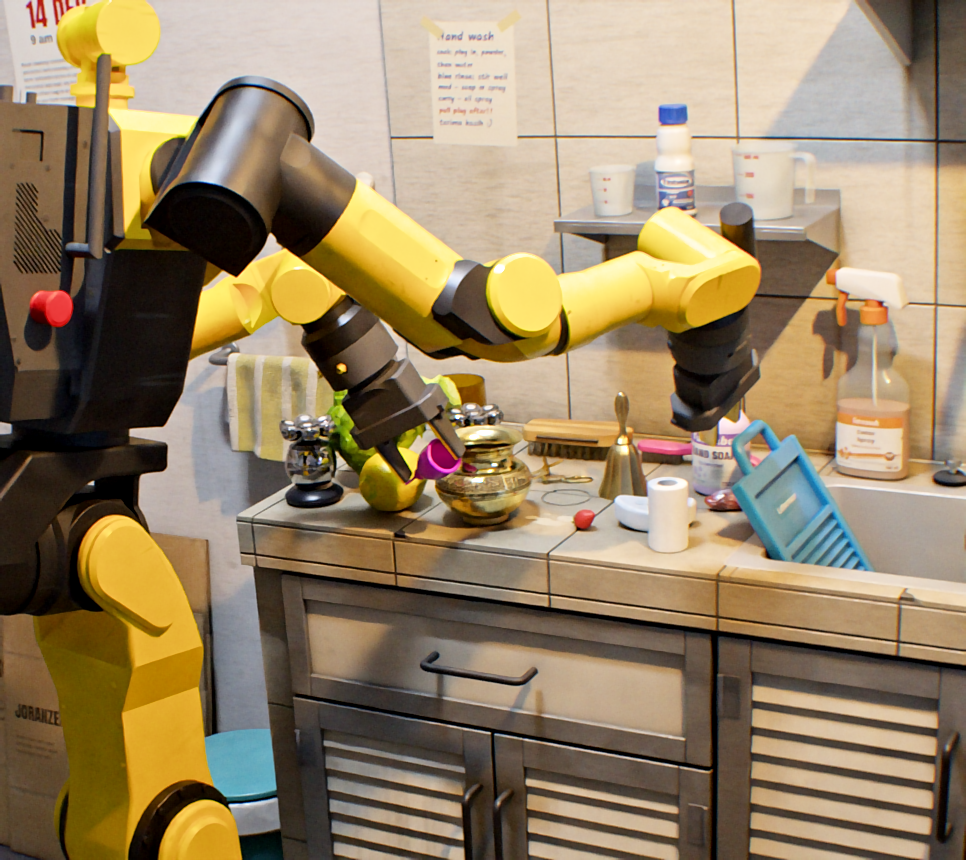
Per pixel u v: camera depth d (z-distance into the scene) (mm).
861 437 2095
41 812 3153
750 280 1723
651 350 2309
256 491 2771
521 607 2031
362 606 2156
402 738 2193
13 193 1526
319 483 2206
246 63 2506
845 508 2105
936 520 2044
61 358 1601
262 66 2494
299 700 2265
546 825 2123
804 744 1892
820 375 2189
